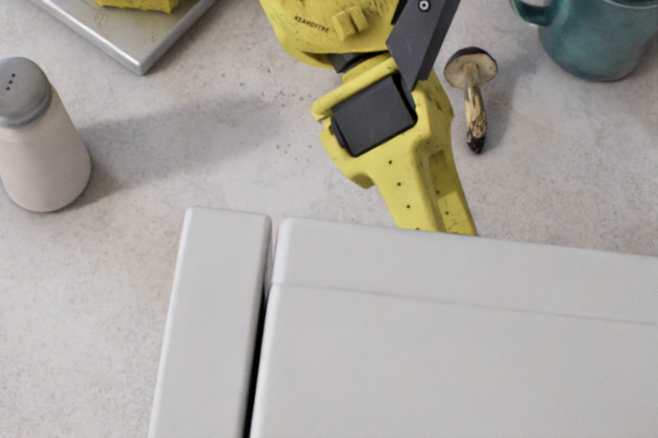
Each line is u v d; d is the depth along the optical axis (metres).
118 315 0.622
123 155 0.668
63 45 0.703
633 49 0.667
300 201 0.658
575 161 0.677
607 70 0.687
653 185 0.671
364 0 0.449
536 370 0.325
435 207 0.421
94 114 0.680
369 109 0.431
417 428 0.316
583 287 0.337
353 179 0.434
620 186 0.670
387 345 0.327
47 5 0.702
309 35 0.444
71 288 0.629
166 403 0.318
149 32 0.690
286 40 0.455
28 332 0.616
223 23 0.714
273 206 0.656
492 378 0.323
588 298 0.335
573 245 0.651
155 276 0.634
